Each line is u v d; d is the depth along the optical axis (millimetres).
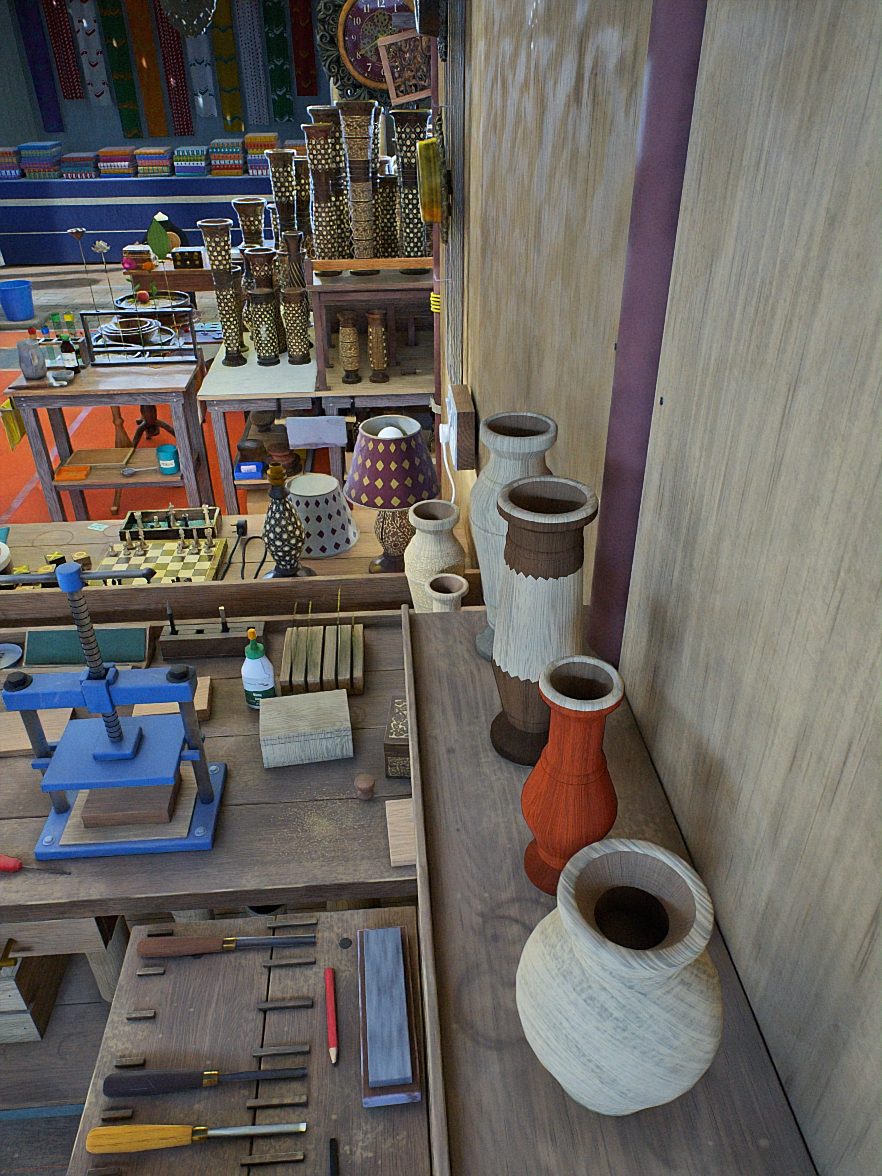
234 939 1152
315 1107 983
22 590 1804
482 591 2037
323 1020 1071
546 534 606
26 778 1405
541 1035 448
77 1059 1634
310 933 1177
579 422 943
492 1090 496
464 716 775
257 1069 1021
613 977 426
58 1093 1581
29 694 1173
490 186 1574
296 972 1127
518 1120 482
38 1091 1584
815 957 452
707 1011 441
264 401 3322
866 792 395
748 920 539
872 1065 401
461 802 687
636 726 762
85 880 1231
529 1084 499
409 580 1568
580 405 934
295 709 1441
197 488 3497
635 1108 483
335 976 1122
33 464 4433
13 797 1369
